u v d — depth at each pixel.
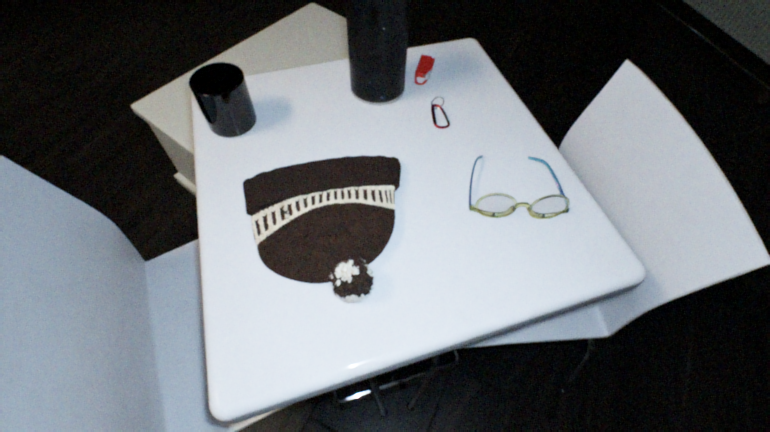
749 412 1.160
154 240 1.407
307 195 0.558
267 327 0.483
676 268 0.656
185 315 0.819
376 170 0.590
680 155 0.684
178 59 1.981
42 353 0.522
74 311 0.603
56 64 1.931
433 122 0.684
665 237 0.688
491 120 0.700
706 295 1.362
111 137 1.674
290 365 0.460
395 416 1.121
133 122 1.727
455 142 0.667
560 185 0.600
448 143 0.665
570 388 1.179
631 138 0.774
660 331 1.285
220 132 0.642
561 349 1.242
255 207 0.547
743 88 2.007
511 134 0.682
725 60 2.137
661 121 0.721
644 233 0.730
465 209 0.591
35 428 0.457
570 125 1.808
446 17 2.277
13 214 0.578
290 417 1.111
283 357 0.464
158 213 1.472
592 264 0.547
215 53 2.018
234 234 0.554
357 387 1.134
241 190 0.596
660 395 1.177
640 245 0.734
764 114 1.901
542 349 1.240
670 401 1.169
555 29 2.247
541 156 0.656
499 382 1.181
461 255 0.547
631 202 0.765
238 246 0.543
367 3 0.561
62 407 0.502
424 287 0.519
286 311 0.495
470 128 0.687
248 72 1.340
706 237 0.621
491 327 0.497
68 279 0.619
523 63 2.057
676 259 0.660
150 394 0.695
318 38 1.463
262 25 2.171
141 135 1.688
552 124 1.808
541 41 2.175
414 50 0.808
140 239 1.407
